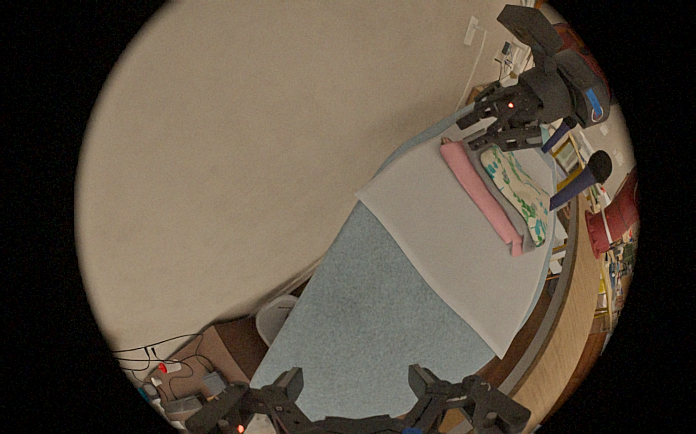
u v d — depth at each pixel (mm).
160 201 126
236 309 566
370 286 150
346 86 236
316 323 133
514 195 166
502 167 178
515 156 245
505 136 128
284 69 150
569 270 173
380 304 142
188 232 195
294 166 301
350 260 160
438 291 145
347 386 103
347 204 622
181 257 203
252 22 75
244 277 443
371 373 111
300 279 889
